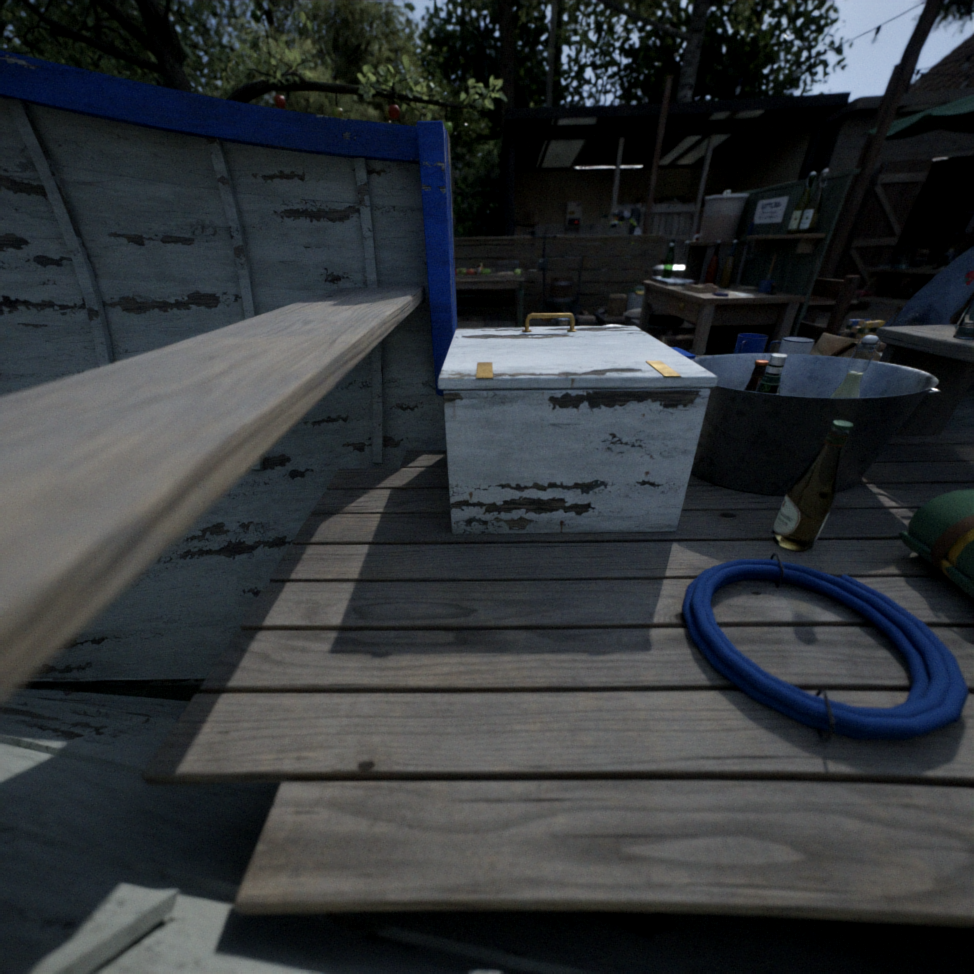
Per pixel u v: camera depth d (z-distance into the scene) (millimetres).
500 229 10796
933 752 510
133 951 381
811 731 529
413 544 876
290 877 415
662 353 869
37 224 986
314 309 840
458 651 639
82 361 1072
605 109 6179
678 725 536
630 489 836
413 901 399
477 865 420
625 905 400
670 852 428
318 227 1146
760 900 399
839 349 1299
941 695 533
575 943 469
